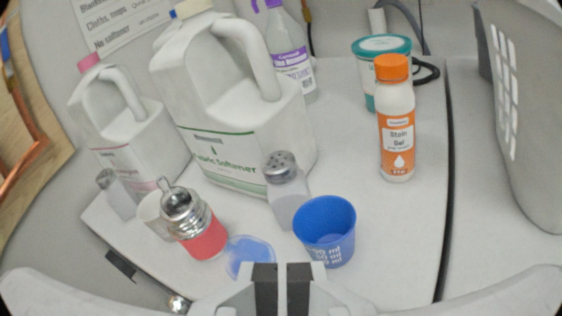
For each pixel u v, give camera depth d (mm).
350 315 67
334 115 526
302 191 307
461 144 367
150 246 385
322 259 269
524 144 209
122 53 594
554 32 87
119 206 432
